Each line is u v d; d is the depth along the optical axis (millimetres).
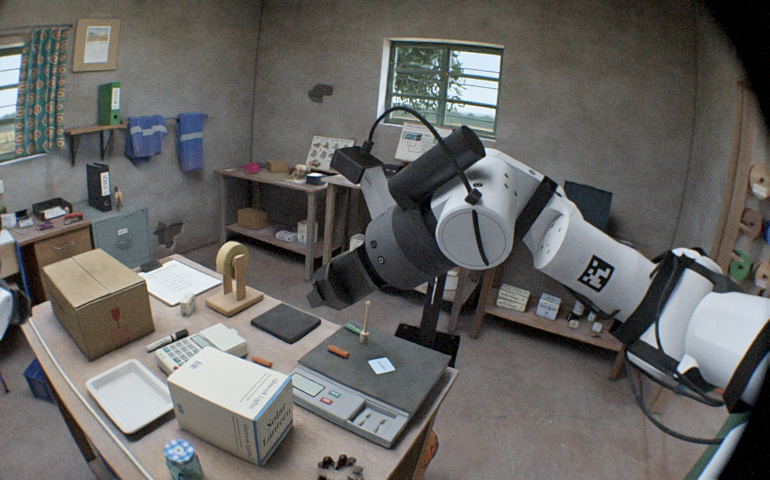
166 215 3256
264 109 3739
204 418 587
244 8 3242
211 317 1025
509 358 2360
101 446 537
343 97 3246
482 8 2404
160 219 3207
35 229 1792
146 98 2723
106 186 2245
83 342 734
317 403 719
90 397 646
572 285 330
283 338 957
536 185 353
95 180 2238
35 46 1669
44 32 1691
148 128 2707
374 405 733
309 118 3488
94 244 2127
